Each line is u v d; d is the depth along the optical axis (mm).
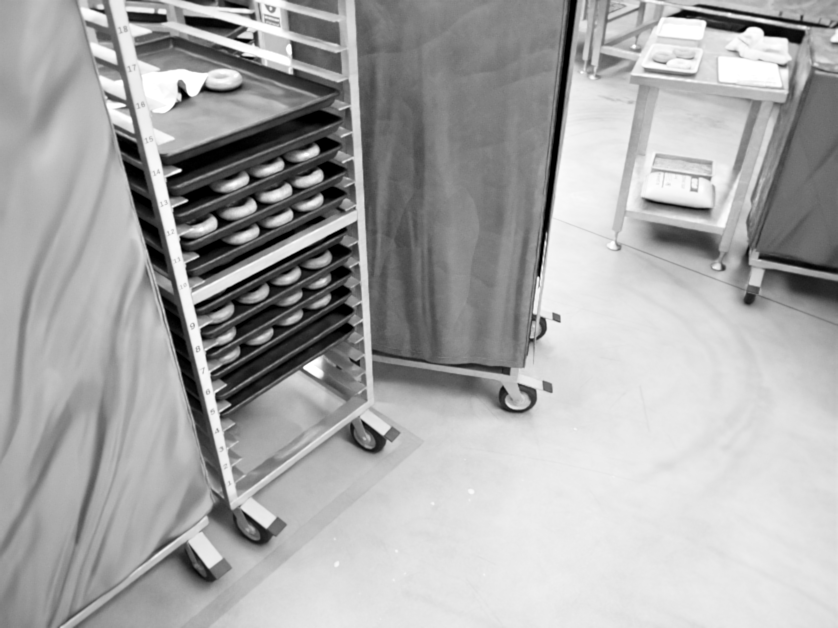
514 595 1830
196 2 6700
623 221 3099
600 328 2718
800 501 2066
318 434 2028
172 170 1328
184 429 1569
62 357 1276
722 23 4788
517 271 1977
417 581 1862
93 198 1192
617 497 2079
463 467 2170
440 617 1782
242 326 1717
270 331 1764
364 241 1819
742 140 3278
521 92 1687
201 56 1854
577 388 2450
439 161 1830
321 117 1651
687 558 1916
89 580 1527
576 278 2990
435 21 1634
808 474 2146
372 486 2112
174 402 1519
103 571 1542
